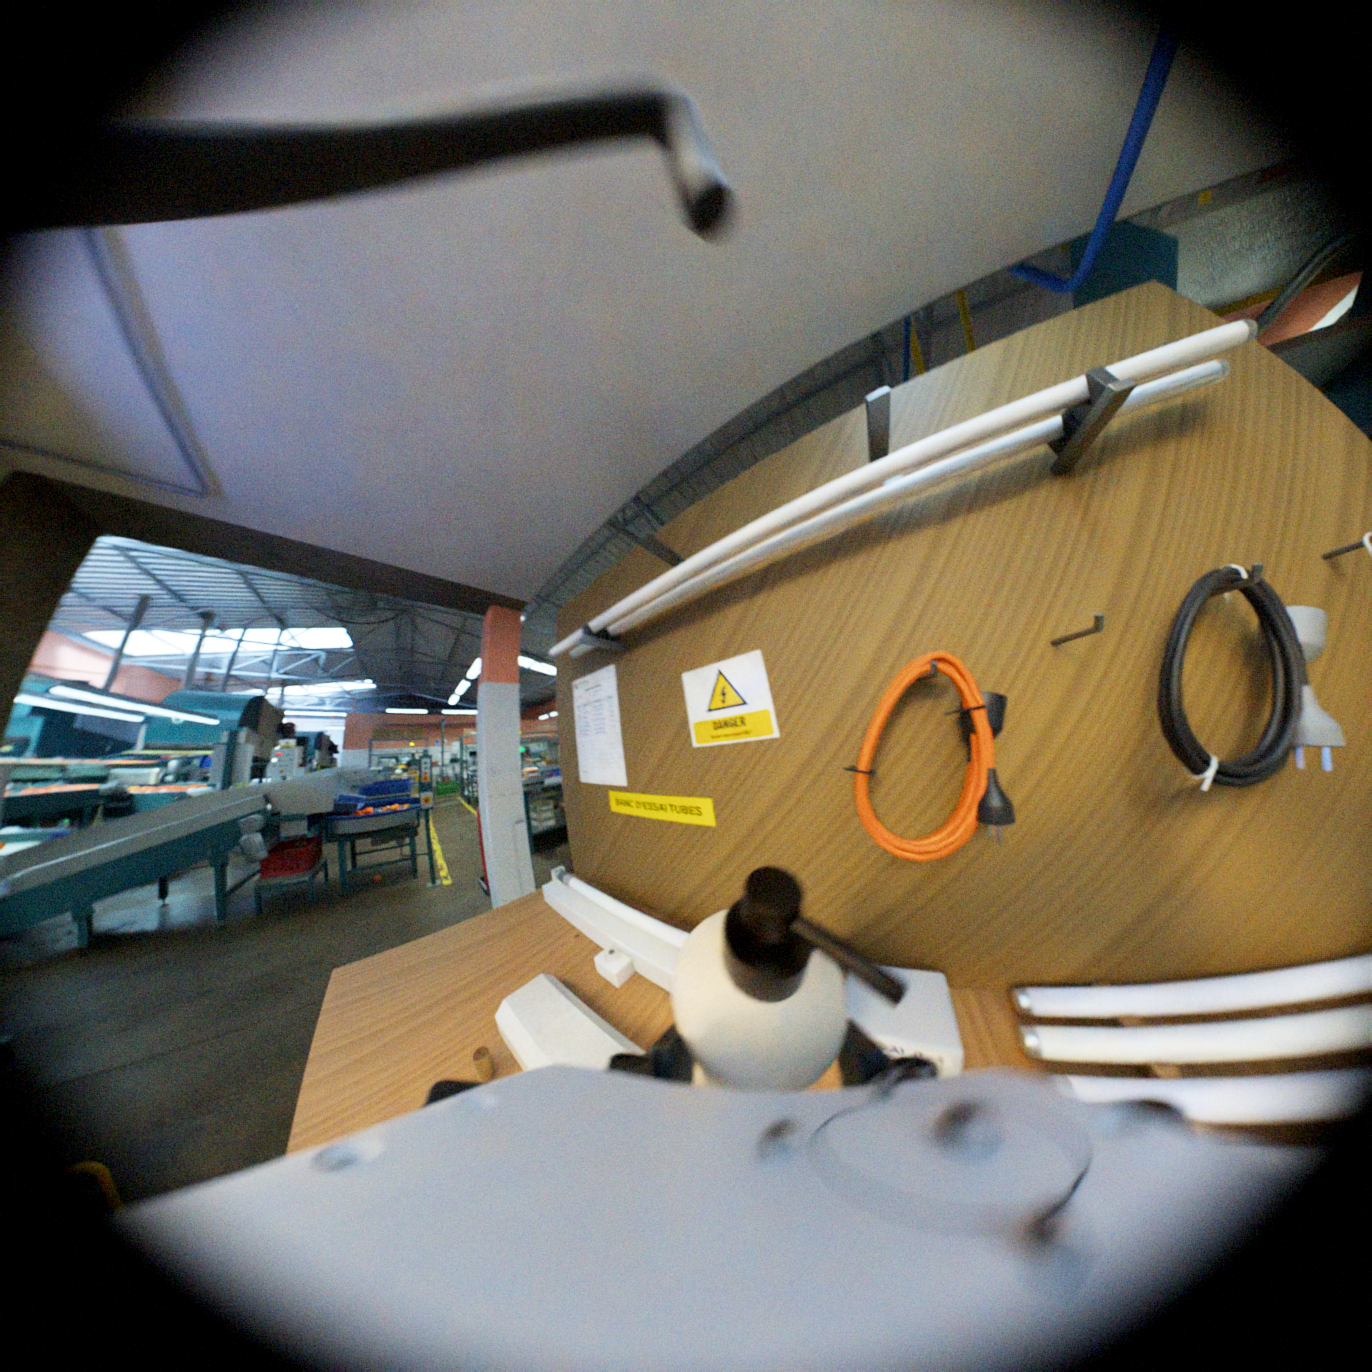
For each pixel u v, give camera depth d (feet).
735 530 1.452
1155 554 0.333
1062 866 0.433
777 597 1.251
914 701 0.842
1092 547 0.470
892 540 0.938
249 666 15.397
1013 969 0.423
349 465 1.128
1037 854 0.492
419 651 30.895
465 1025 0.567
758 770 1.197
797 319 0.983
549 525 2.375
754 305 0.921
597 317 0.908
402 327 0.641
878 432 0.820
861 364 7.348
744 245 0.651
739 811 1.221
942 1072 0.261
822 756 1.030
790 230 0.578
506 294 0.696
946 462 0.682
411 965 0.798
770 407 9.757
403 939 2.997
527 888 2.680
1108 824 0.373
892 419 0.931
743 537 1.036
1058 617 0.550
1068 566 0.527
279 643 11.644
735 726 1.303
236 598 9.075
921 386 0.833
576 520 2.400
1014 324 4.393
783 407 9.562
